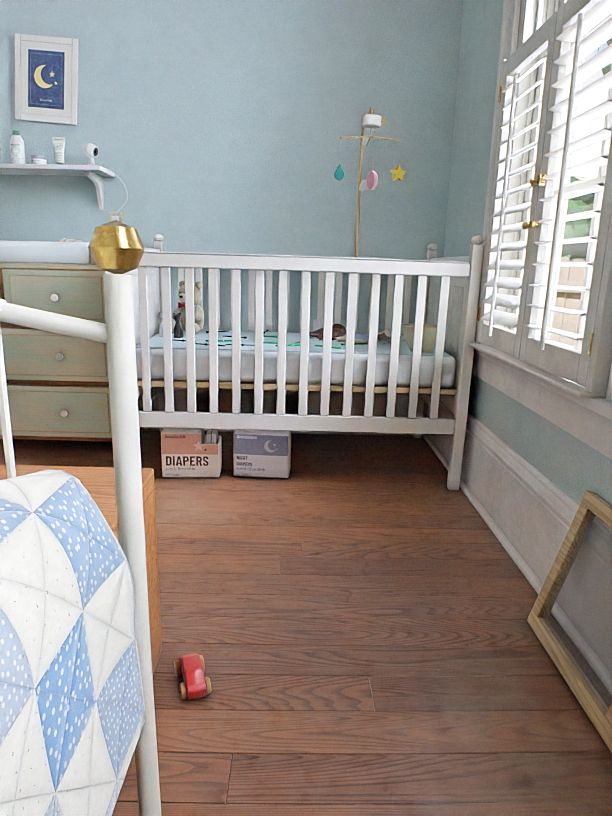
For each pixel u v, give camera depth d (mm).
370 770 987
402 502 2162
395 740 1054
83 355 2361
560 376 1442
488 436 2085
